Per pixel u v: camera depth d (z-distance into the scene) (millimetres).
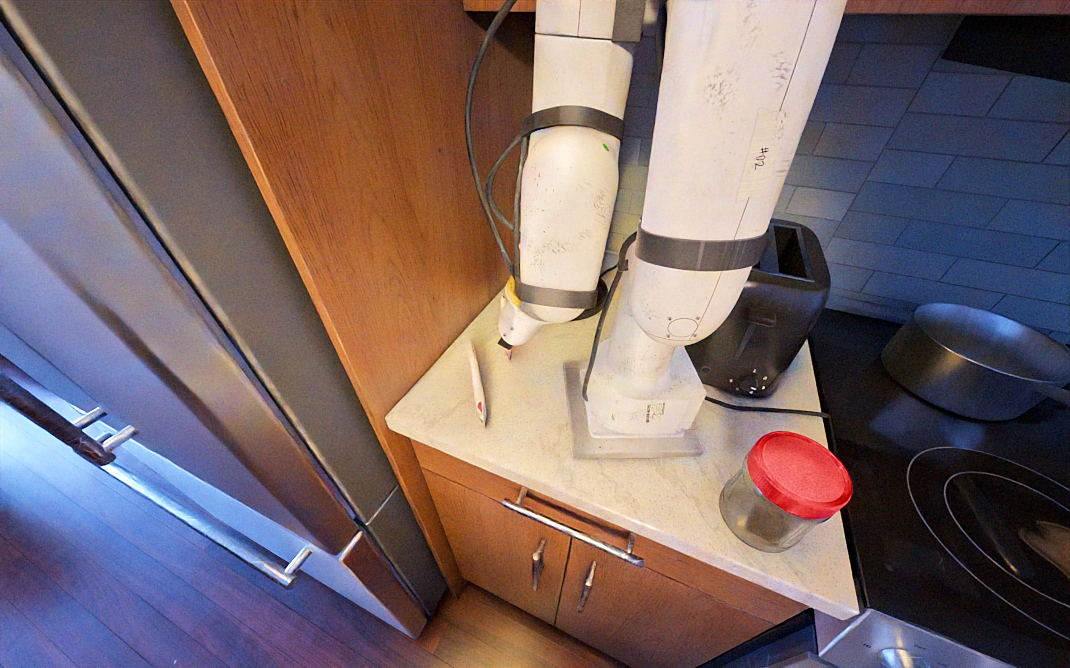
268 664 1024
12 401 467
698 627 616
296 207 335
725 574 476
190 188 286
